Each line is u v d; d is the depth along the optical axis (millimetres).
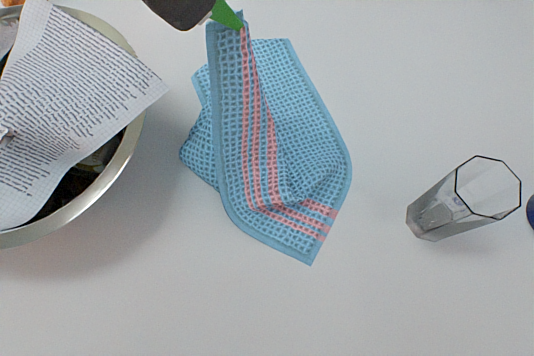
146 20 575
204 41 560
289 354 409
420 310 424
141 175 485
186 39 562
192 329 419
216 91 371
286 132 496
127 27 571
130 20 576
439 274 437
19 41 449
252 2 586
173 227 460
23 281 439
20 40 449
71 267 444
